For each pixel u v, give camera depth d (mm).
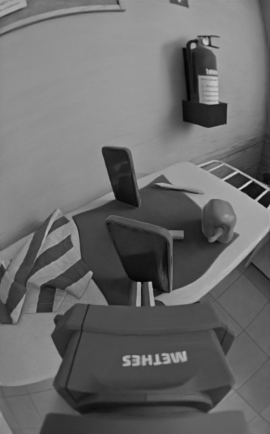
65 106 399
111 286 313
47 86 334
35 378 184
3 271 319
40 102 353
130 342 77
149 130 590
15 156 401
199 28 366
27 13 131
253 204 407
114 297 296
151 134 604
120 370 58
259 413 361
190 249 346
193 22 339
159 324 87
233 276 1131
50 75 318
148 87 481
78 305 103
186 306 102
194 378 50
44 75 309
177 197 463
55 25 212
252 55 538
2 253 405
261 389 500
